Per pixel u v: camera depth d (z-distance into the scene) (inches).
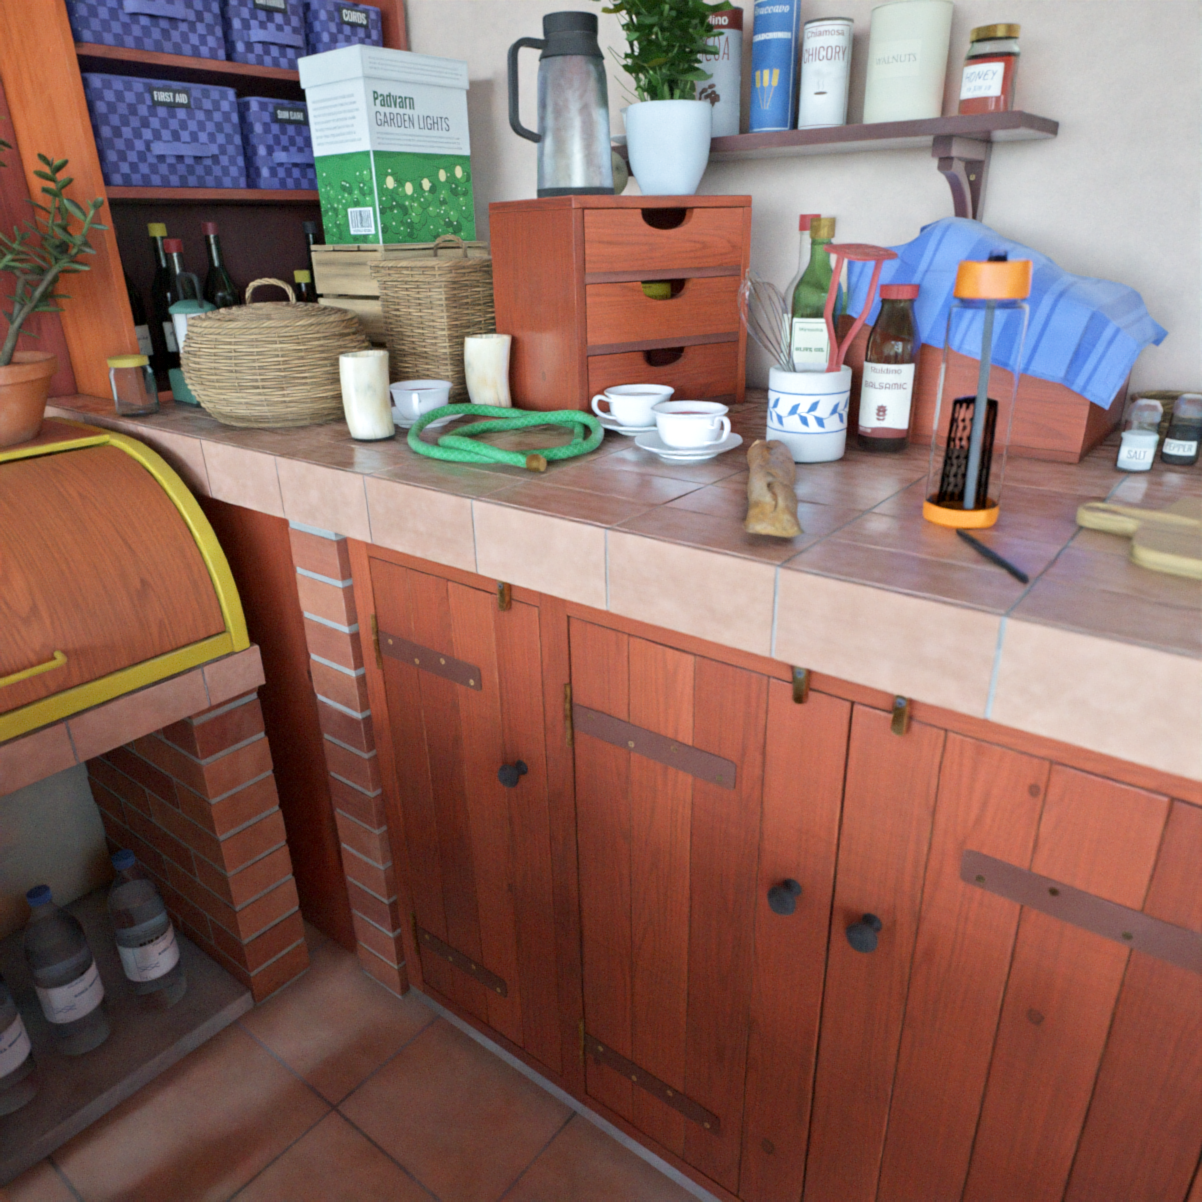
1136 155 49.24
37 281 68.01
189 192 65.66
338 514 48.38
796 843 38.34
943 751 32.81
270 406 55.92
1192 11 45.93
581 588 38.87
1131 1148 33.15
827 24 51.90
